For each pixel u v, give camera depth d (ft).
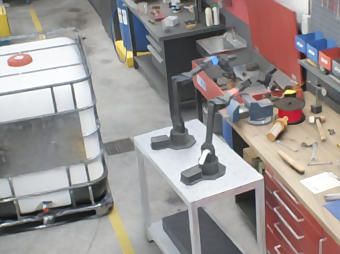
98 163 16.047
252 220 15.216
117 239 15.599
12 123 14.794
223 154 13.105
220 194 11.919
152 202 16.891
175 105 13.340
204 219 14.624
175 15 21.447
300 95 14.777
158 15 21.341
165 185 17.574
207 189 12.001
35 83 15.044
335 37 13.431
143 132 20.487
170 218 14.777
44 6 34.616
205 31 20.030
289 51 15.460
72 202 16.145
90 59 26.786
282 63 16.149
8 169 15.273
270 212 13.449
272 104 13.900
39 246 15.630
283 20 15.207
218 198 11.928
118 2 25.278
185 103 21.010
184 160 13.030
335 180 11.740
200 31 19.978
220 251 13.555
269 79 12.646
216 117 19.644
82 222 16.367
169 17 20.589
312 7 14.125
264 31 16.648
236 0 18.801
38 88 14.562
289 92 14.339
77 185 15.917
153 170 18.339
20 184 15.653
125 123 21.174
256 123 13.911
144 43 25.536
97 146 15.914
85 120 15.344
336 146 12.834
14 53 16.961
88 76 14.866
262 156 12.809
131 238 15.584
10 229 16.377
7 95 14.762
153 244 15.297
